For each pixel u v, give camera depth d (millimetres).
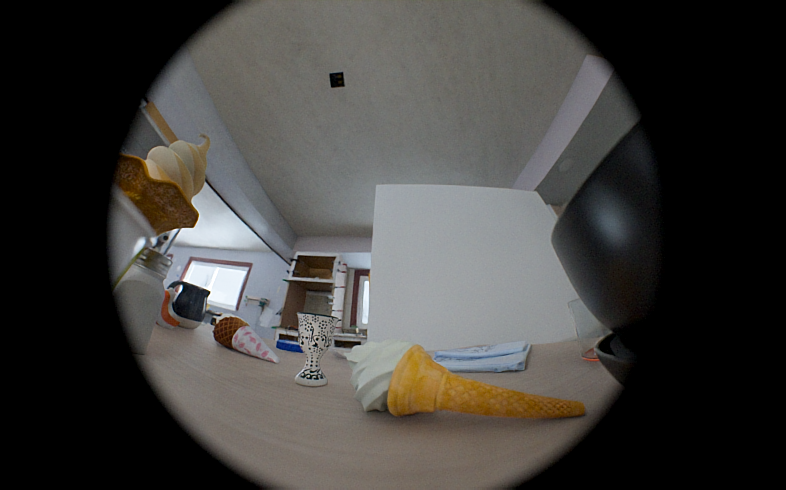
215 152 1002
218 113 925
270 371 149
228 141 1115
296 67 797
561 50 534
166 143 450
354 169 1601
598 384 51
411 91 992
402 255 787
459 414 79
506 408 57
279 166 1506
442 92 982
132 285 60
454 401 71
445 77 889
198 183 96
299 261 2407
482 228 861
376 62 825
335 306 2206
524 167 1459
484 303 642
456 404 70
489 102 994
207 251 3151
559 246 69
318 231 2538
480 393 69
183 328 207
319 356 157
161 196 61
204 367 94
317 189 1810
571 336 502
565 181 1214
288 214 2172
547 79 734
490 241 813
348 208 2097
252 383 101
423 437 58
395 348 108
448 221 892
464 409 67
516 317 593
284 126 1163
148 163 55
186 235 2652
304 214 2182
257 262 3069
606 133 715
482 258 762
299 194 1862
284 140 1274
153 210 59
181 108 616
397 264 762
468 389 74
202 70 610
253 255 3156
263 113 1034
